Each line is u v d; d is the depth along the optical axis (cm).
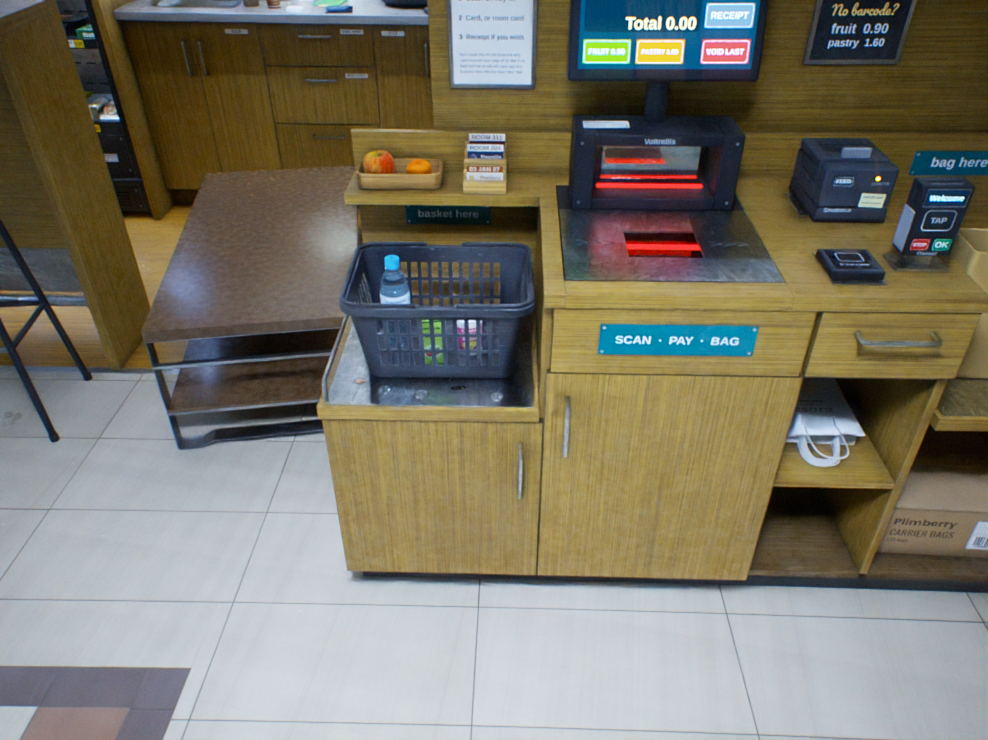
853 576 190.5
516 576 201.9
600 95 184.5
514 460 169.2
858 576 190.4
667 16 159.4
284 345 263.0
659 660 183.5
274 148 374.2
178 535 215.4
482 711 173.1
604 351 151.7
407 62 349.5
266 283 240.7
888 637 189.1
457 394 165.2
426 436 165.9
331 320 225.0
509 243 177.4
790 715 172.6
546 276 150.0
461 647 186.3
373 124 366.2
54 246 282.1
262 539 214.1
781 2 172.1
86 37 360.0
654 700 175.3
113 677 180.4
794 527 201.6
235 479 233.6
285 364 253.9
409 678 179.7
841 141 175.0
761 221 170.1
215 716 172.4
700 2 158.2
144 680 179.7
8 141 260.1
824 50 176.7
